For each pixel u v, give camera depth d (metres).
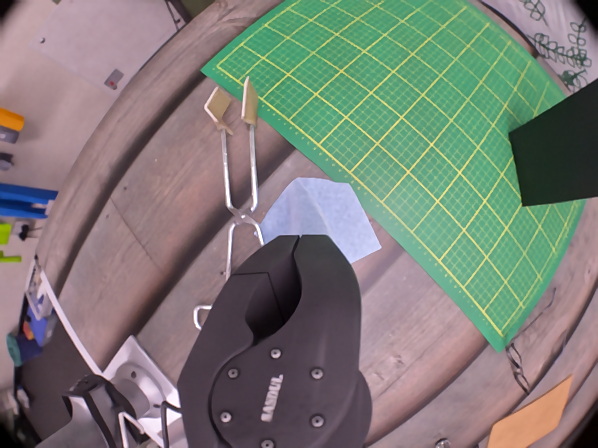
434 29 0.290
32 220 0.999
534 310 0.252
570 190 0.164
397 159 0.291
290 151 0.312
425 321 0.279
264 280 0.120
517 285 0.258
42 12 0.381
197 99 0.336
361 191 0.295
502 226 0.267
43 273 0.381
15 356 1.032
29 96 0.594
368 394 0.077
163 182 0.335
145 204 0.338
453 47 0.285
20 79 0.498
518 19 0.250
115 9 0.632
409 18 0.296
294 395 0.070
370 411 0.071
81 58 0.685
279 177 0.312
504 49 0.270
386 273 0.289
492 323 0.261
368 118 0.298
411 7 0.296
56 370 1.251
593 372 0.202
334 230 0.299
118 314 0.338
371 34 0.303
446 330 0.274
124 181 0.347
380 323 0.287
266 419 0.064
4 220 0.785
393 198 0.290
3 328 1.008
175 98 0.342
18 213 0.746
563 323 0.238
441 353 0.272
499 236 0.267
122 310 0.337
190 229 0.325
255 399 0.070
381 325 0.286
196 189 0.327
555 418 0.209
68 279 0.361
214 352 0.087
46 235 0.378
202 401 0.070
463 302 0.270
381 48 0.300
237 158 0.321
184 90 0.340
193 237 0.324
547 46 0.230
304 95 0.311
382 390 0.280
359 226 0.295
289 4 0.323
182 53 0.347
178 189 0.331
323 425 0.060
